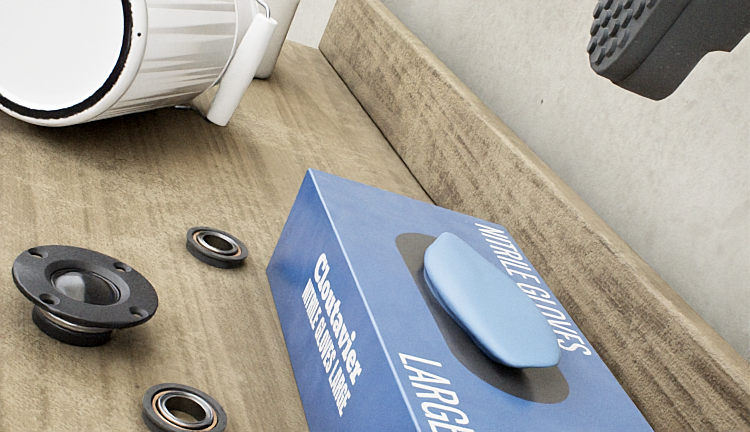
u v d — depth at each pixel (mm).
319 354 477
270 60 922
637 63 155
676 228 621
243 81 726
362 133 906
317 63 1065
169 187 642
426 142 843
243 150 752
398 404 388
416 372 406
